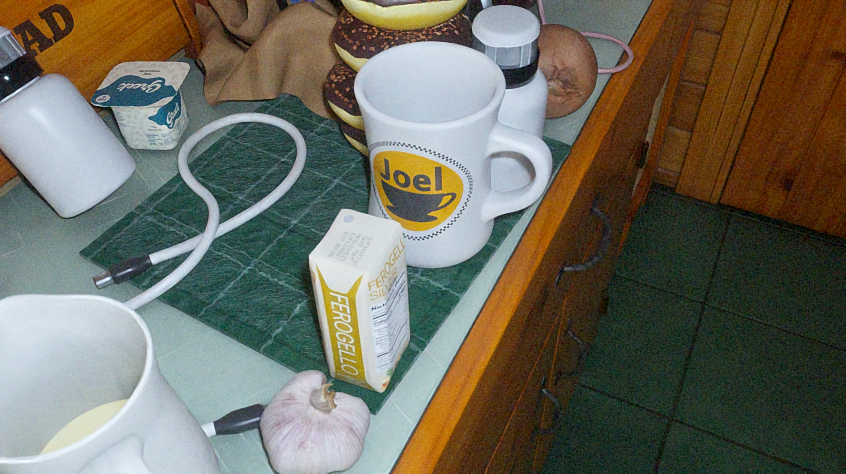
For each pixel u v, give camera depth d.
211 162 0.578
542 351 0.780
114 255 0.510
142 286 0.490
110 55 0.598
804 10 1.463
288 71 0.621
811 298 1.639
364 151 0.559
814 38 1.489
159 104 0.548
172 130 0.580
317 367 0.444
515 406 0.732
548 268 0.551
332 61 0.608
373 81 0.458
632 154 1.000
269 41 0.594
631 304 1.634
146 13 0.624
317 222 0.530
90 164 0.504
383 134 0.427
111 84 0.572
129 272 0.487
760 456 1.378
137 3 0.615
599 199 0.821
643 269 1.705
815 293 1.649
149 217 0.536
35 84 0.488
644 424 1.428
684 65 1.631
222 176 0.566
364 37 0.498
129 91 0.563
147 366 0.282
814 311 1.614
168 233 0.524
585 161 0.580
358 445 0.386
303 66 0.622
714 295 1.649
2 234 0.532
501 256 0.511
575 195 0.561
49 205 0.553
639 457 1.380
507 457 0.789
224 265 0.502
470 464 0.594
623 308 1.627
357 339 0.392
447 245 0.480
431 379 0.442
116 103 0.552
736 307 1.624
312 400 0.369
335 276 0.367
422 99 0.491
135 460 0.267
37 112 0.483
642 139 1.059
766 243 1.757
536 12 0.741
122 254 0.510
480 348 0.457
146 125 0.572
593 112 0.624
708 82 1.651
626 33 0.711
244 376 0.445
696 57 1.647
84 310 0.311
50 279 0.501
